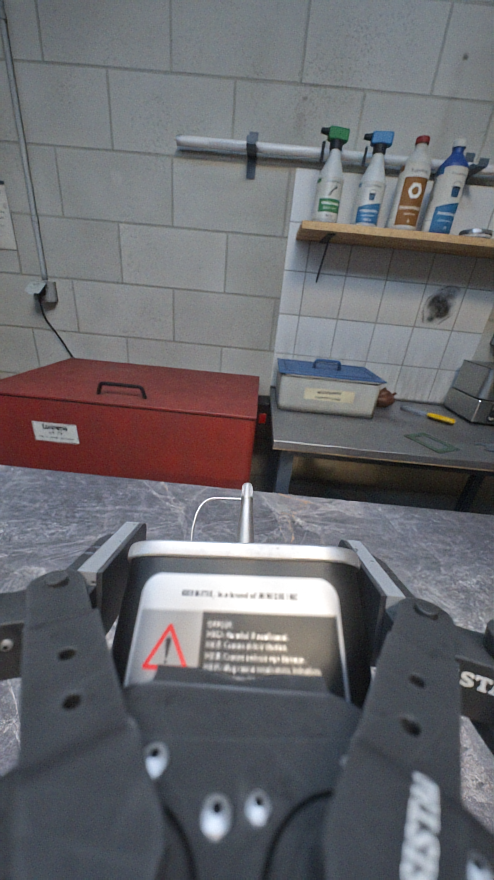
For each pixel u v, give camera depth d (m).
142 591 0.084
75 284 1.197
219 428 0.860
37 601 0.067
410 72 0.903
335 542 0.604
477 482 1.395
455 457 0.839
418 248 1.033
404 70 0.902
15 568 0.485
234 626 0.078
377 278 1.129
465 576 0.553
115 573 0.091
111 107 0.971
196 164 1.022
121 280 1.183
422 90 0.918
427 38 0.872
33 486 0.680
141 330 1.258
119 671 0.074
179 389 1.008
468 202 1.021
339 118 0.955
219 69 0.922
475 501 1.522
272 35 0.886
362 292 1.151
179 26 0.888
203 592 0.083
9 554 0.509
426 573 0.552
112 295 1.208
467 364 1.156
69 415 0.867
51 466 0.944
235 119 0.969
